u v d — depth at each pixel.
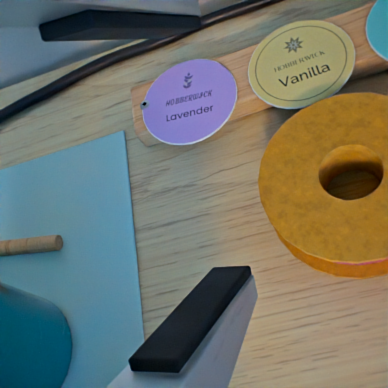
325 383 0.198
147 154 0.267
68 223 0.263
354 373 0.196
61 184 0.275
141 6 0.068
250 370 0.208
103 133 0.282
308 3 0.272
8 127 0.307
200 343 0.076
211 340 0.077
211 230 0.238
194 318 0.080
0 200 0.284
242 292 0.091
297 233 0.201
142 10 0.069
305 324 0.208
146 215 0.252
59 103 0.302
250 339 0.213
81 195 0.268
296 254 0.219
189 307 0.085
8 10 0.052
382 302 0.203
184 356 0.071
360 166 0.223
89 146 0.279
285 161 0.215
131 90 0.269
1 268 0.266
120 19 0.065
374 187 0.222
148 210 0.253
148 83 0.267
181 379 0.069
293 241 0.200
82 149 0.280
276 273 0.220
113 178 0.266
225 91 0.248
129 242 0.248
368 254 0.189
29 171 0.286
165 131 0.250
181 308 0.085
